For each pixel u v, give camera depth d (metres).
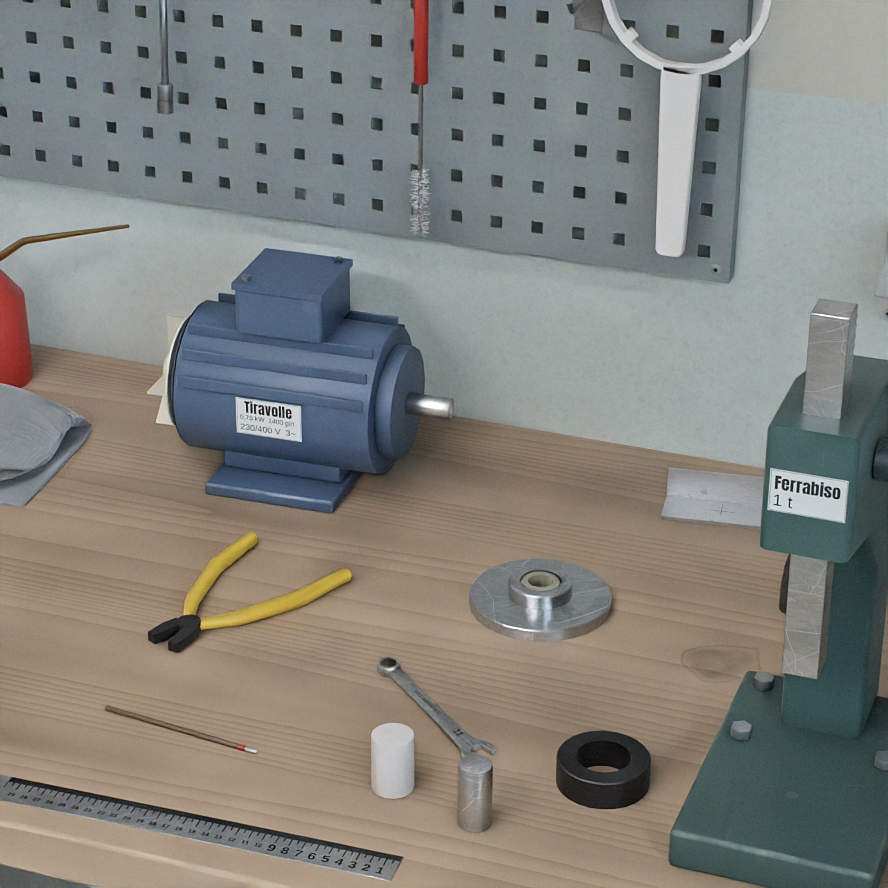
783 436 1.550
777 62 2.041
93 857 1.713
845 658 1.744
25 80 2.287
